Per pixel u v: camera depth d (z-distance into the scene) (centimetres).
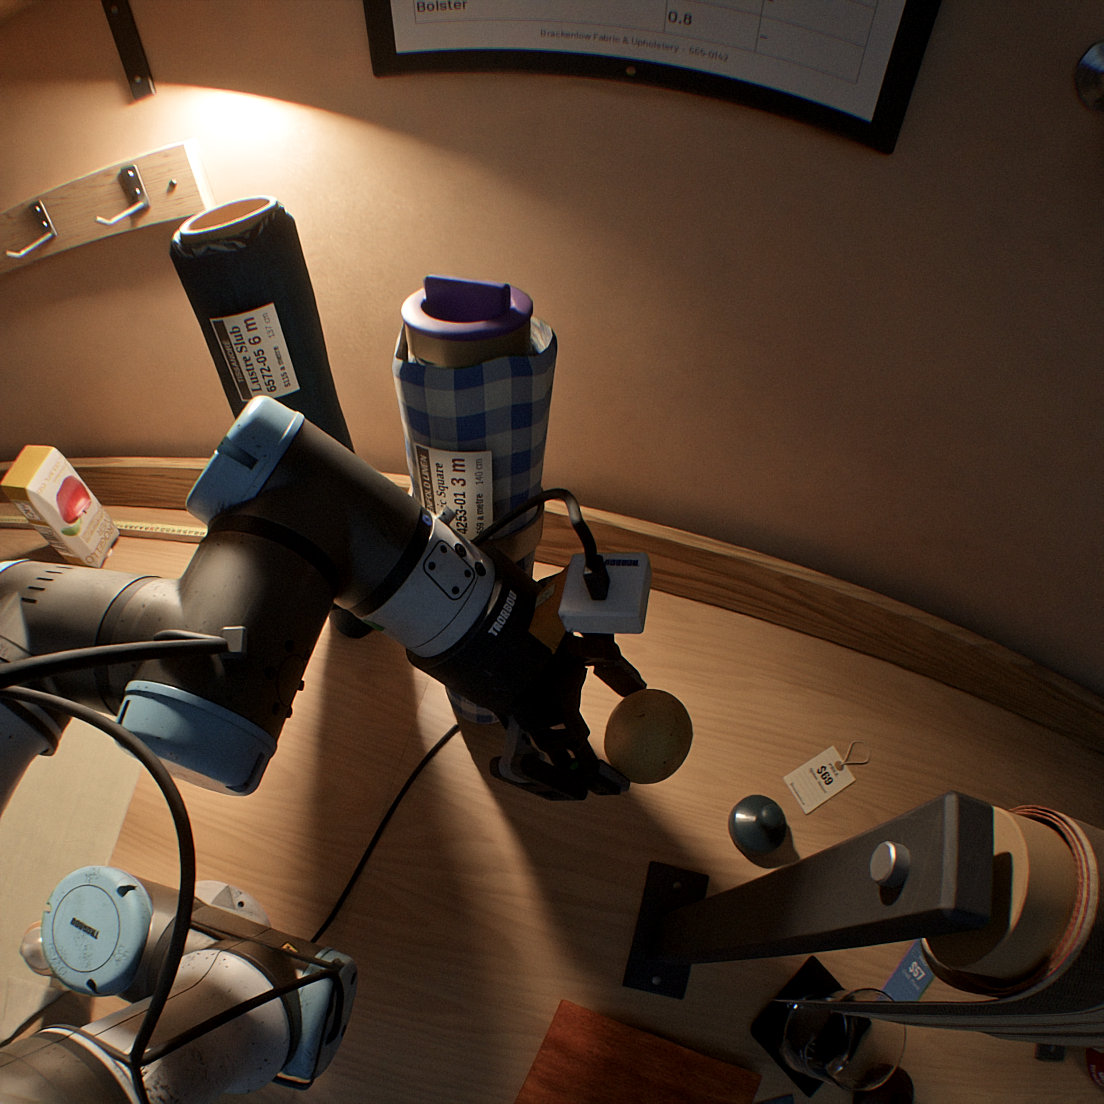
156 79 20.1
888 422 36.6
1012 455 32.4
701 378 40.8
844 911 20.6
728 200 25.5
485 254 35.5
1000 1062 43.6
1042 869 14.1
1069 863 14.1
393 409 53.8
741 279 31.1
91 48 15.8
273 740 21.3
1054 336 21.0
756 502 51.1
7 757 20.2
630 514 58.9
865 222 22.5
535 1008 50.3
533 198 29.9
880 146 16.1
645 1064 46.7
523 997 50.7
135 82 19.7
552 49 17.5
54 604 20.2
